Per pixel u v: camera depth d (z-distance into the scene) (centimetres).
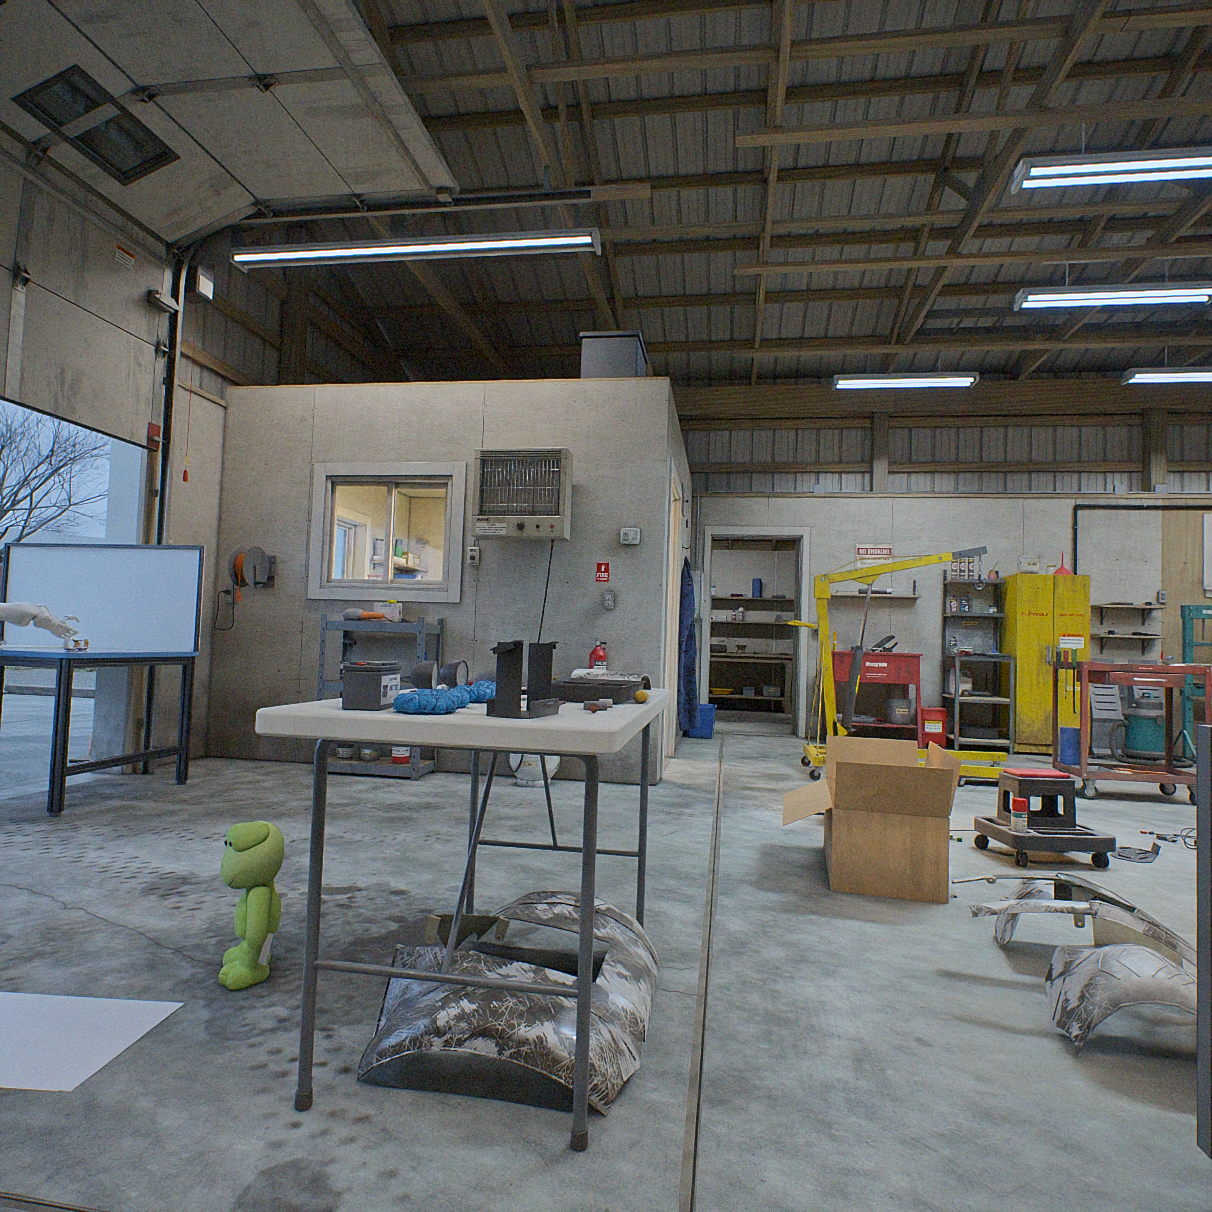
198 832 324.6
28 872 264.7
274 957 202.4
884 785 268.3
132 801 378.1
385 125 373.7
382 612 488.5
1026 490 751.6
